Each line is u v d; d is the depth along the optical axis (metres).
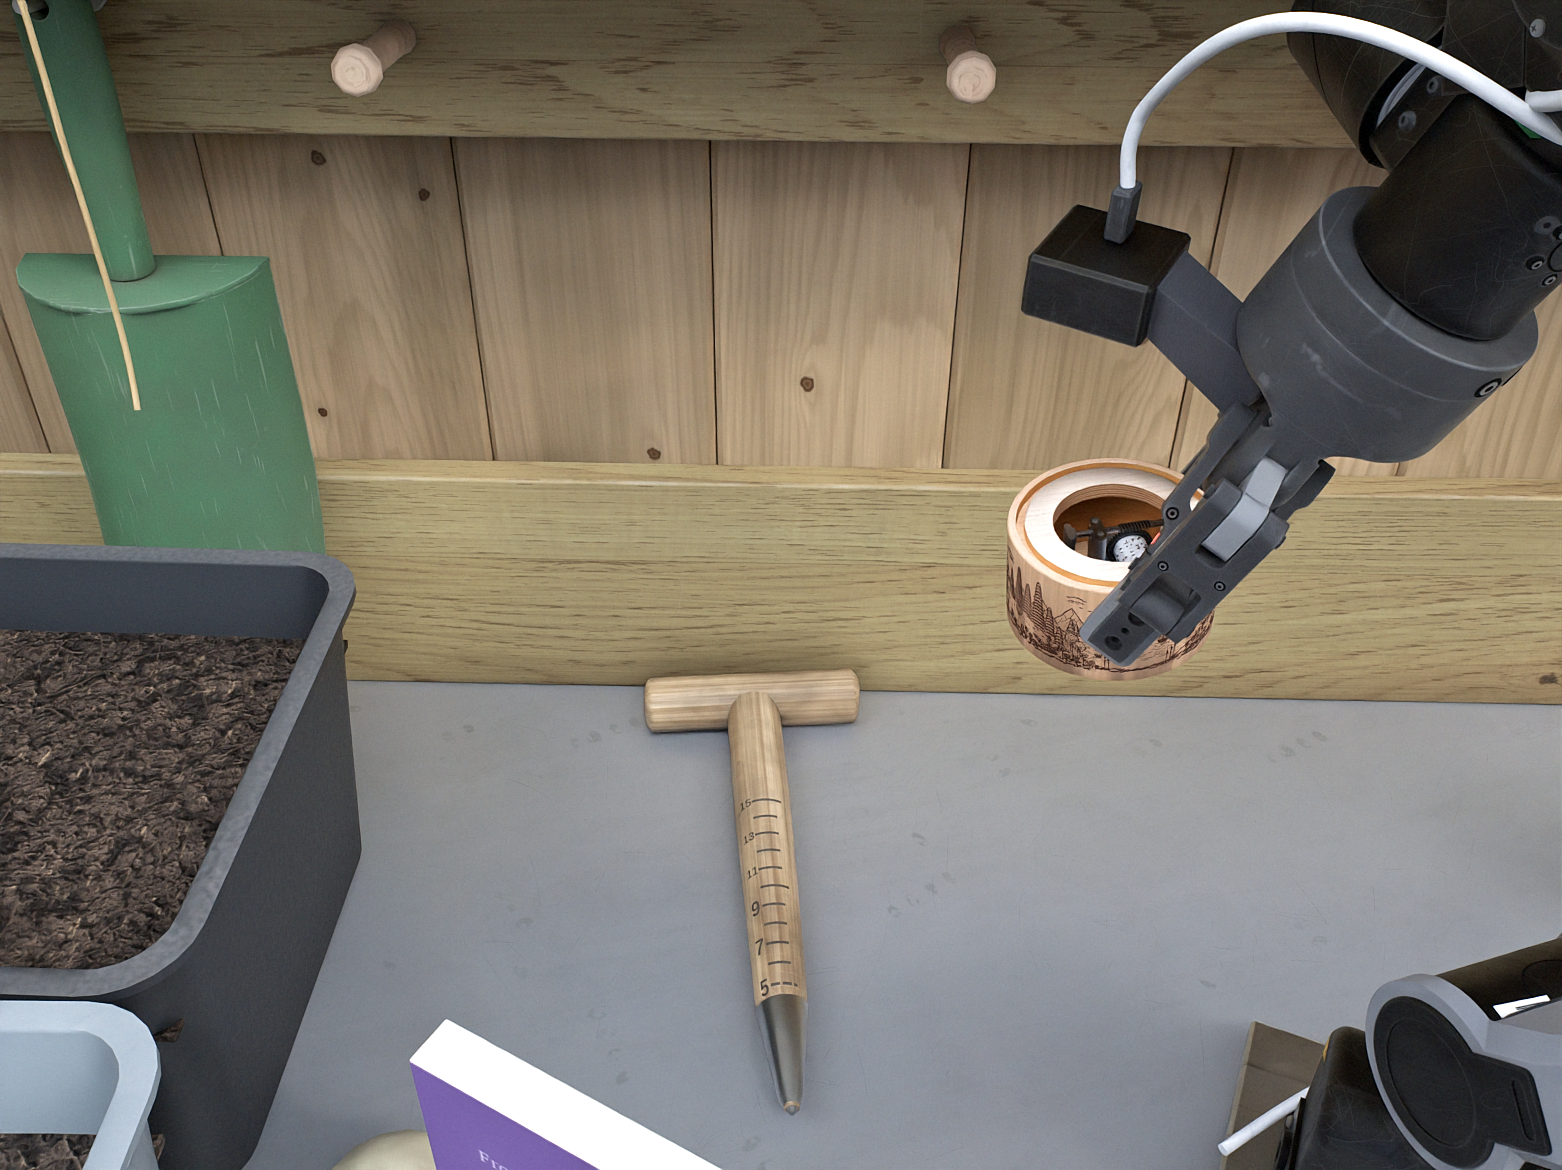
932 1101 0.591
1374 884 0.684
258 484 0.666
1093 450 0.774
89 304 0.597
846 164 0.682
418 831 0.709
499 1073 0.352
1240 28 0.387
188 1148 0.528
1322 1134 0.483
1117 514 0.580
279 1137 0.577
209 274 0.619
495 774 0.741
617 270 0.718
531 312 0.733
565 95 0.596
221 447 0.648
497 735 0.764
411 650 0.783
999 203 0.691
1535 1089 0.400
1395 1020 0.453
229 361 0.628
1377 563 0.730
